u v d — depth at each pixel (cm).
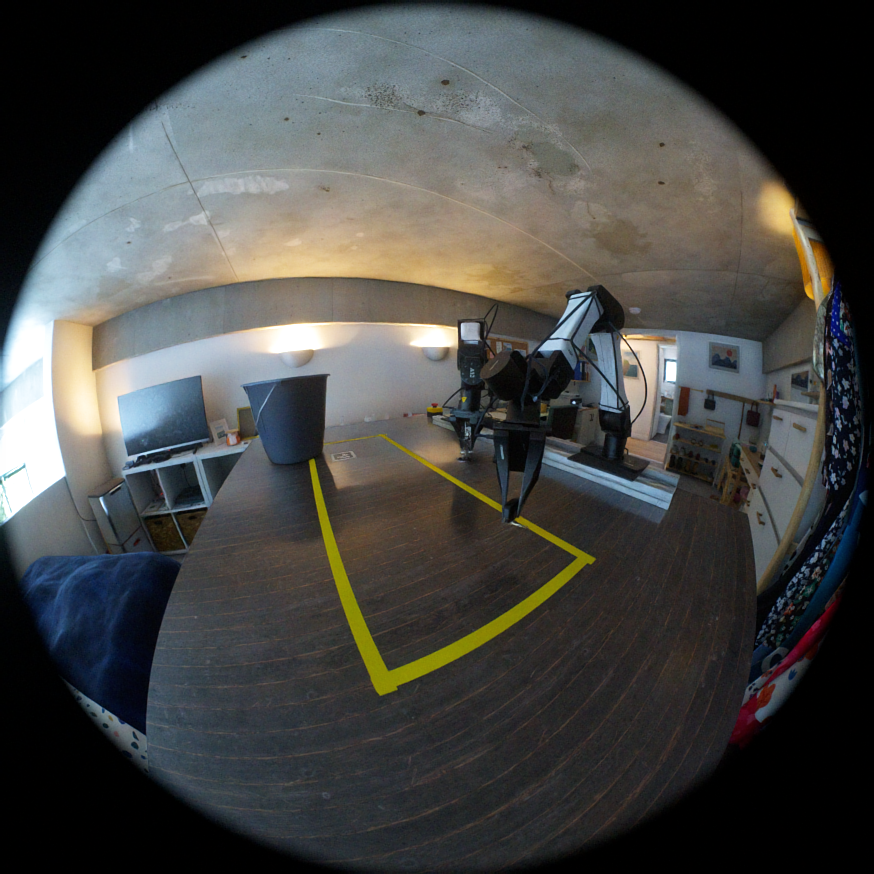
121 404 82.6
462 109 27.2
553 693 13.4
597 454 59.4
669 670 10.0
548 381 36.8
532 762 7.0
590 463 56.2
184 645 12.6
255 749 5.7
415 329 224.2
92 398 68.7
